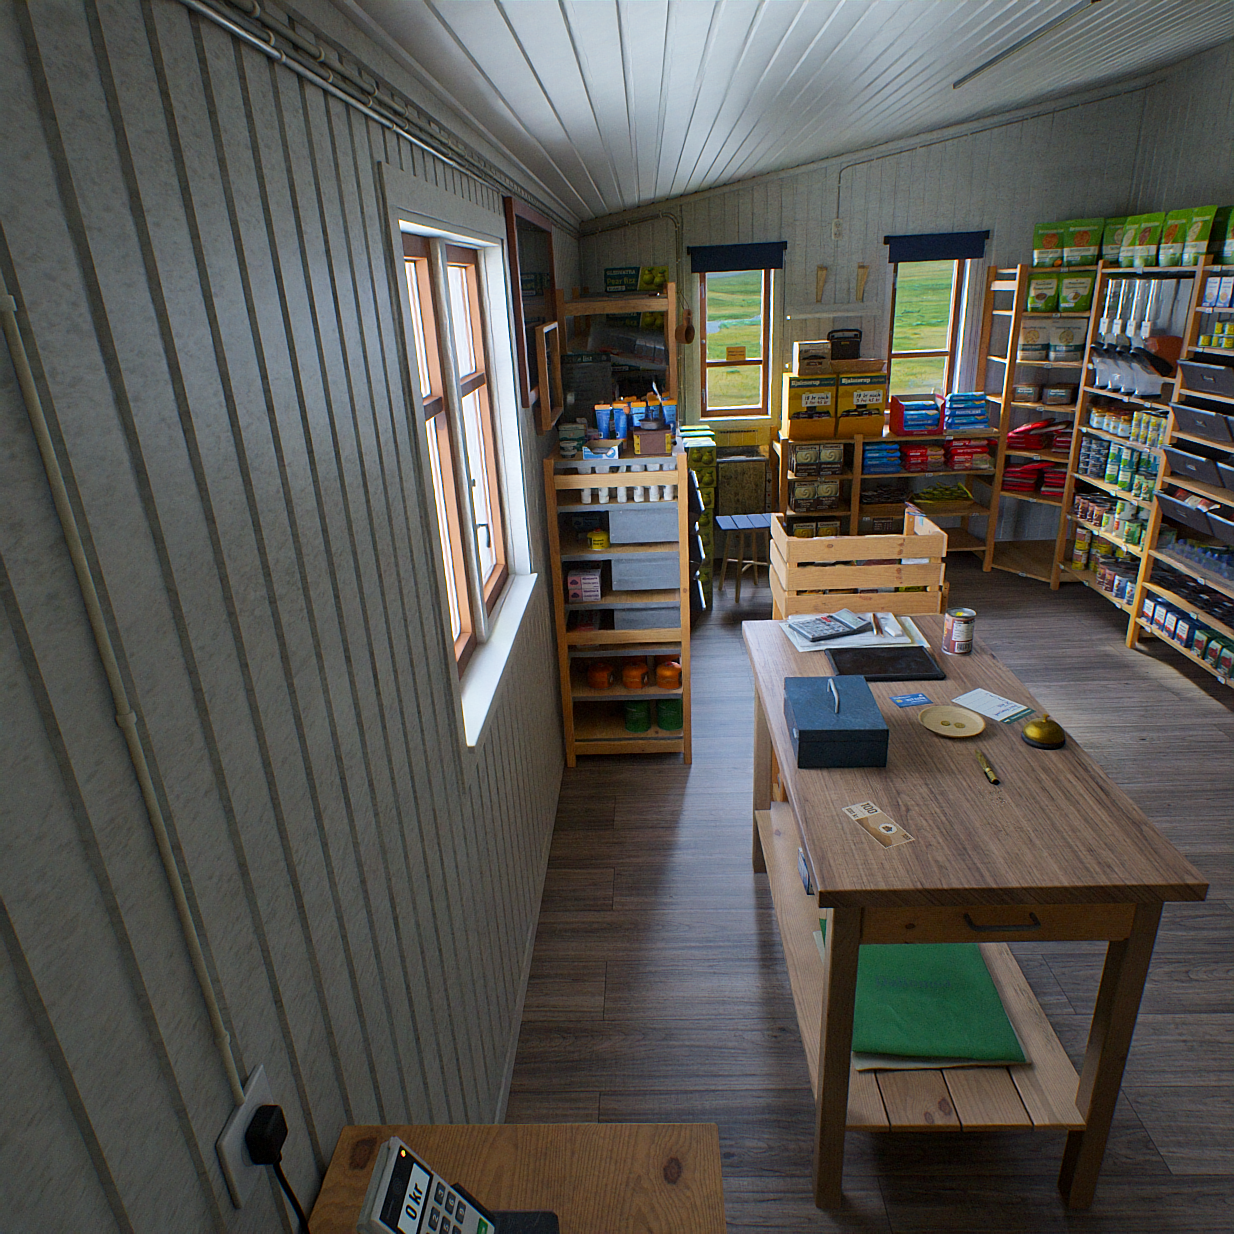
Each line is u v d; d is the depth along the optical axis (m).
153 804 0.650
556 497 3.168
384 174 1.289
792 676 2.151
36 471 0.549
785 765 1.762
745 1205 1.765
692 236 5.103
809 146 4.081
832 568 2.457
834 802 1.631
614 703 3.663
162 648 0.682
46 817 0.548
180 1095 0.688
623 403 3.187
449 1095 1.518
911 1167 1.823
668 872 2.770
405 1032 1.277
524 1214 0.835
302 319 0.982
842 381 4.997
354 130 1.183
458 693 1.656
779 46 1.935
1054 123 4.829
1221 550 3.809
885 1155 1.851
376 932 1.164
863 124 3.803
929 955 2.029
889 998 1.909
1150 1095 1.953
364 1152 0.957
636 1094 2.019
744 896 2.645
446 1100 1.516
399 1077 1.261
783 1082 2.030
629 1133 0.963
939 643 2.296
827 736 1.718
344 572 1.089
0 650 0.514
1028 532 5.722
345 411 1.111
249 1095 0.781
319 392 1.026
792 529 5.328
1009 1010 1.898
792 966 2.049
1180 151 4.470
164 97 0.719
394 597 1.294
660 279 4.361
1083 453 4.608
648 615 3.215
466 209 1.882
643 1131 0.965
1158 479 3.903
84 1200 0.571
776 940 2.464
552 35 1.425
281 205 0.935
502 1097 1.955
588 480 2.976
